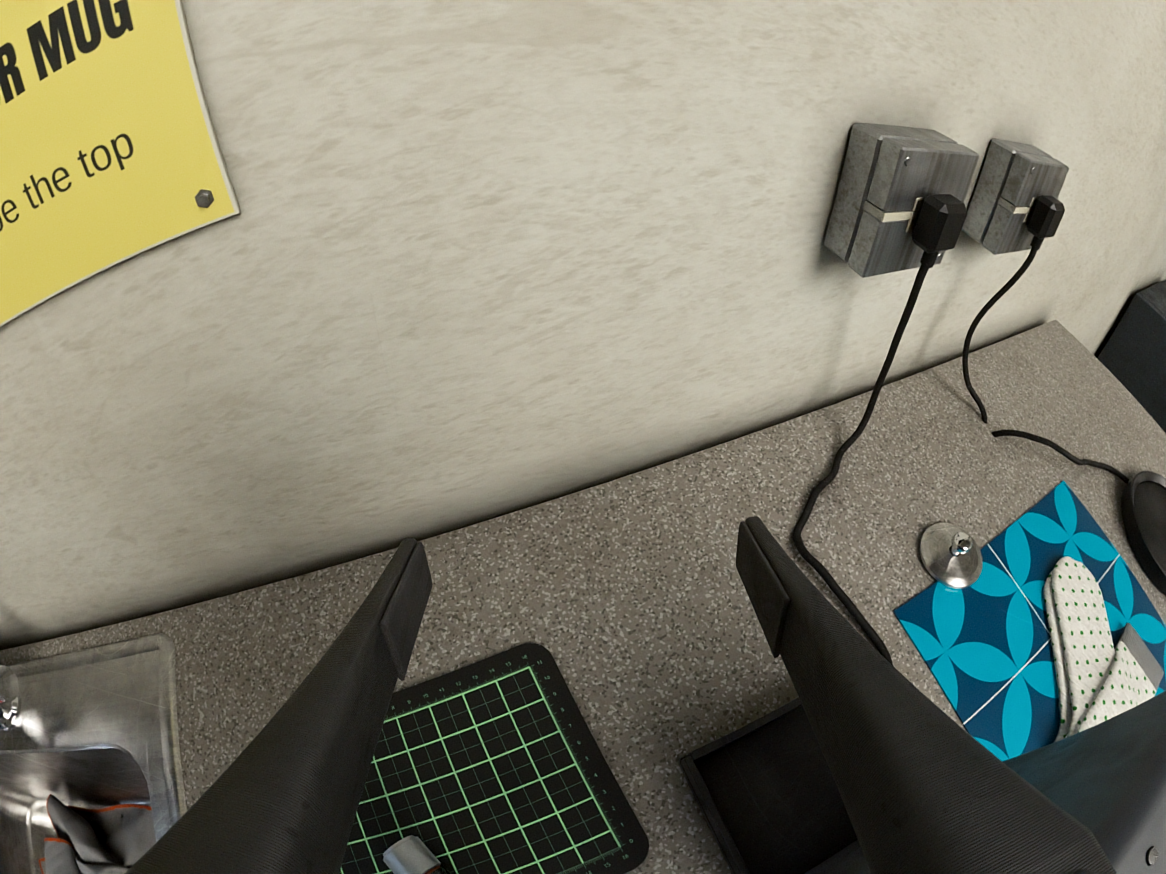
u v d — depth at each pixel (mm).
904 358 548
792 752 292
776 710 299
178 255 207
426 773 297
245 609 371
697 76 244
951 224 292
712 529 426
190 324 234
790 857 245
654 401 431
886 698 54
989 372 558
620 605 384
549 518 436
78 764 276
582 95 234
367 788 286
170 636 346
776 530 424
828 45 247
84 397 226
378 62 188
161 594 367
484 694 336
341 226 238
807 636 71
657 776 300
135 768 307
